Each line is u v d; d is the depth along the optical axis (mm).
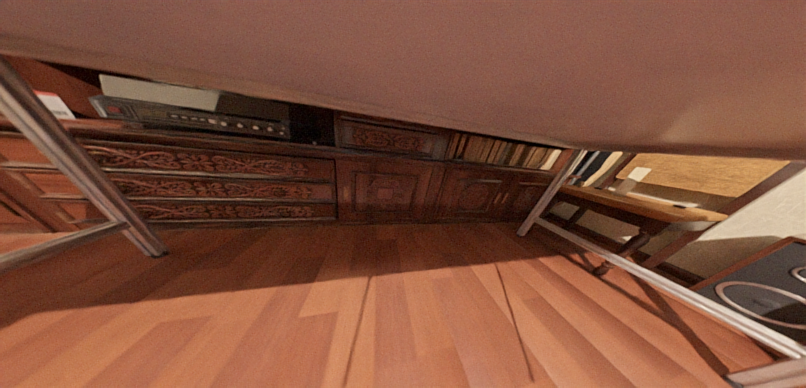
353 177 708
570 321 495
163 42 216
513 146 999
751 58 117
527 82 198
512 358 386
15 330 329
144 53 268
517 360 384
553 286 626
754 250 630
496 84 215
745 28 95
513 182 956
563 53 137
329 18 131
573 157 736
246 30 163
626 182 696
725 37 103
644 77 157
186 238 631
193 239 631
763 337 361
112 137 478
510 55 149
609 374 380
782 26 91
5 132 420
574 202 815
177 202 597
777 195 601
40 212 540
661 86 169
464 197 923
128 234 470
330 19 132
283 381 307
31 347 309
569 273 711
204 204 630
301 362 335
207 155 549
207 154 548
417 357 366
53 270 452
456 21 117
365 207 813
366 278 555
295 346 358
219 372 308
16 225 539
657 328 509
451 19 116
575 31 113
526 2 96
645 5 89
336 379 318
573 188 806
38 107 324
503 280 624
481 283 596
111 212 435
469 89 244
